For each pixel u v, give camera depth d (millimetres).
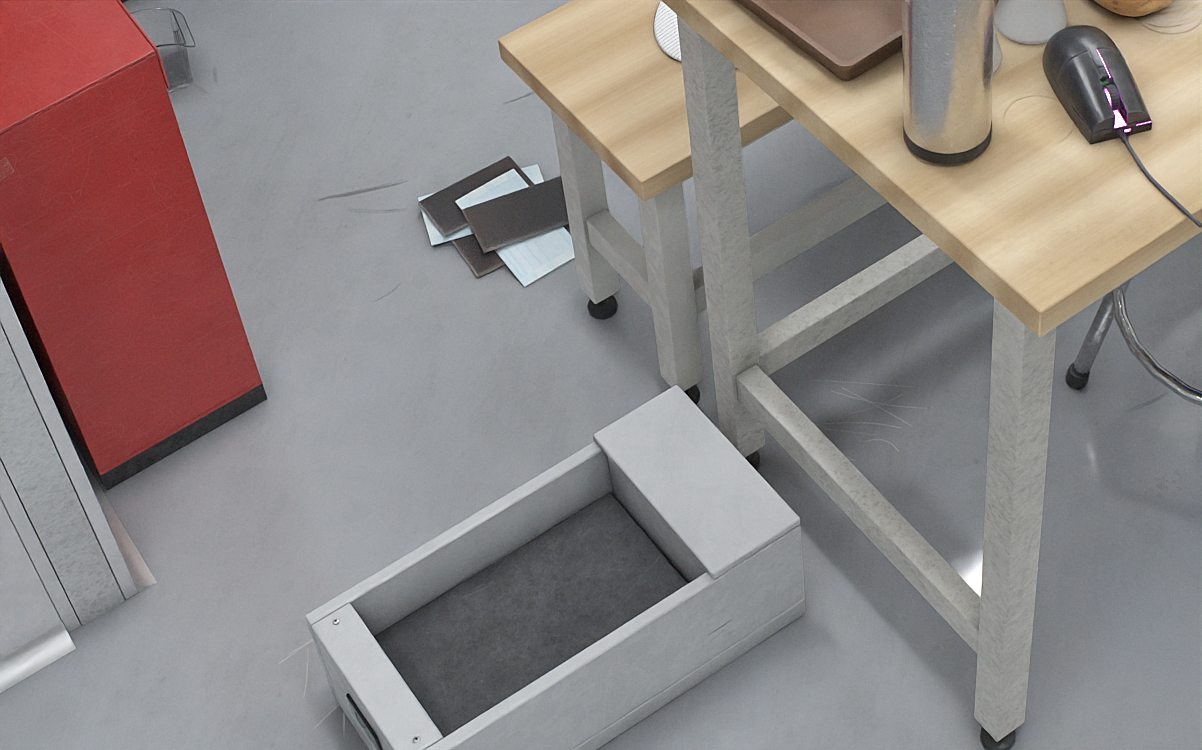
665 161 2244
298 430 2614
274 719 2327
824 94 1804
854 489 2223
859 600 2345
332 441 2595
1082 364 2484
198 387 2573
